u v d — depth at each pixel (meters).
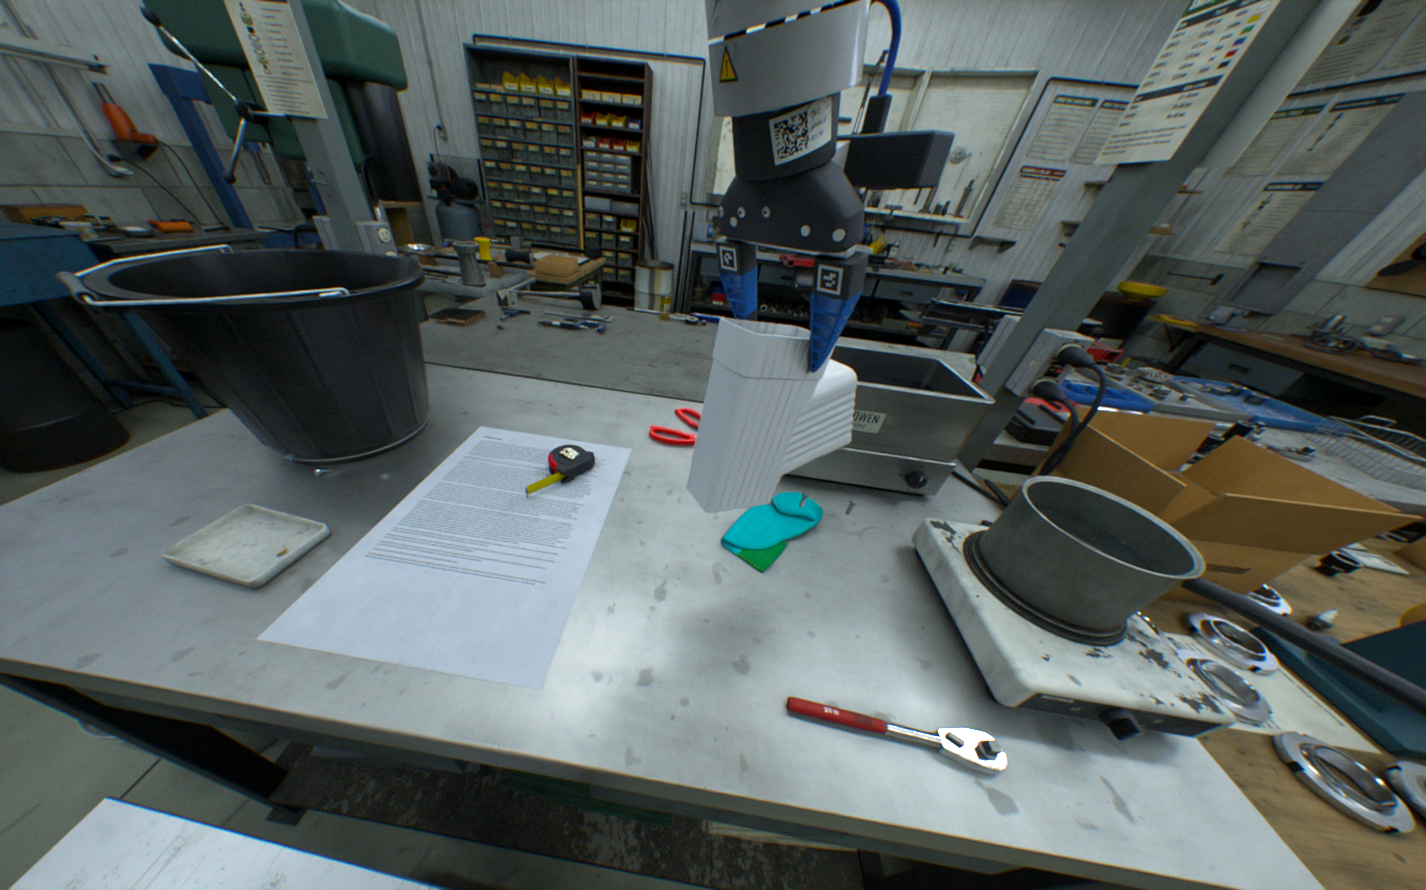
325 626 0.393
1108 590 0.365
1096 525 0.452
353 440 0.573
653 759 0.329
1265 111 0.461
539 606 0.434
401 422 0.618
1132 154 0.534
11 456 1.590
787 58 0.164
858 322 3.626
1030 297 3.427
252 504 0.494
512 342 1.074
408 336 0.581
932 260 3.790
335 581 0.434
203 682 0.343
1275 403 1.237
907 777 0.337
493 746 0.326
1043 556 0.394
